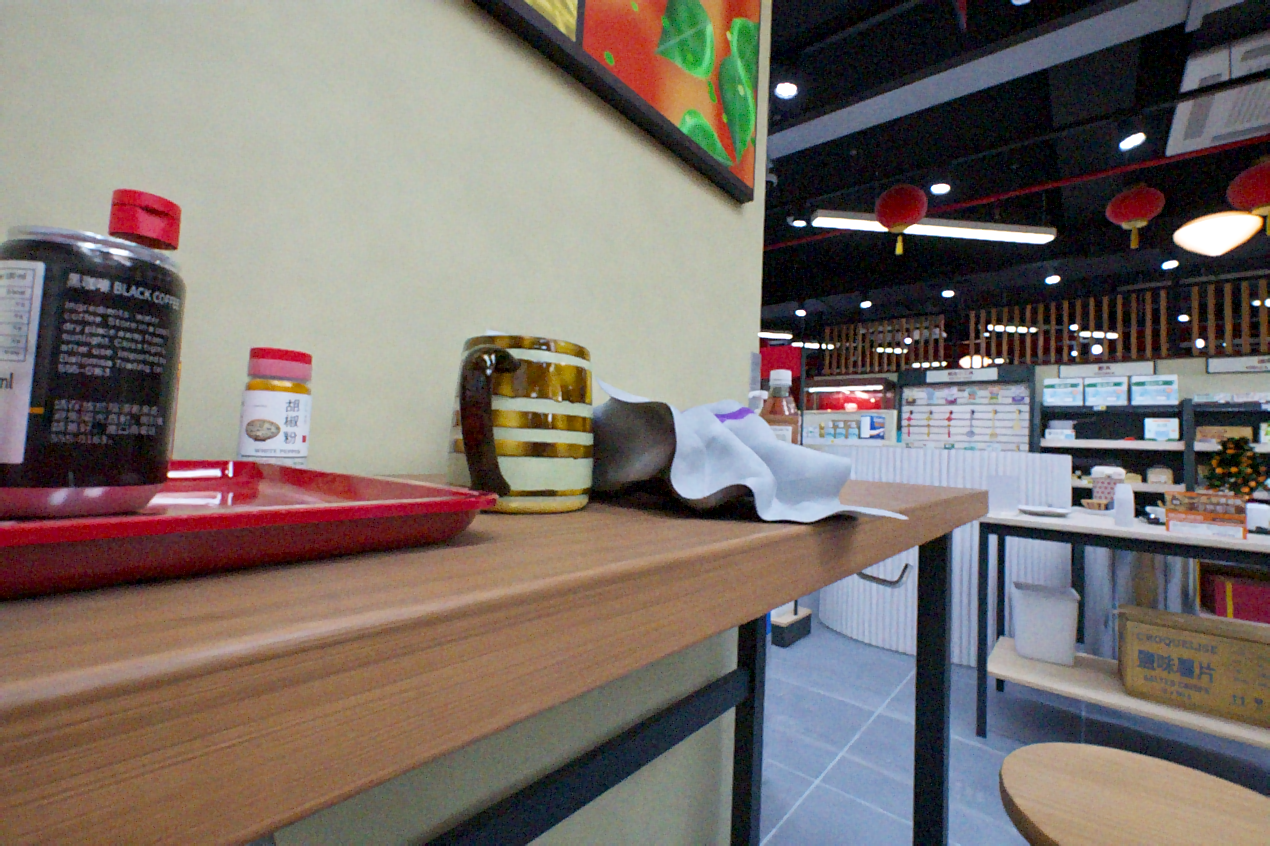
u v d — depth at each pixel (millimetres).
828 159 4089
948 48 2934
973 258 4717
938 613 784
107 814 86
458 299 602
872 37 2883
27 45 358
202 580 137
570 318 732
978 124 3579
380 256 536
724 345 1039
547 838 701
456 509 187
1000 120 3527
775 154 3158
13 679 81
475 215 619
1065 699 2289
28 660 87
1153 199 3171
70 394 191
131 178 397
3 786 77
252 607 118
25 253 188
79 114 376
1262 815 538
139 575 129
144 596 122
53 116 367
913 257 5982
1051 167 4052
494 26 638
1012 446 5206
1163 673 1746
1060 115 2990
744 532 262
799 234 5506
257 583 136
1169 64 2973
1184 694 1714
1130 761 626
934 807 770
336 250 505
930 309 7301
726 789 1045
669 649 200
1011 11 2675
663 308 891
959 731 1973
